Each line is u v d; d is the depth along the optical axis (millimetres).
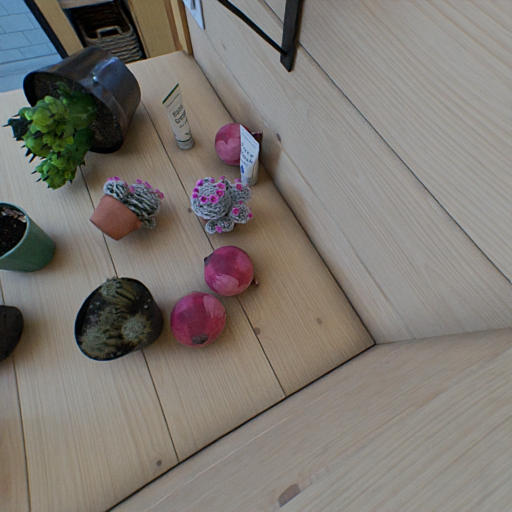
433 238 256
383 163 274
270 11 342
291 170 475
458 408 152
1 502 364
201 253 505
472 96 180
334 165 352
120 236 456
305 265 504
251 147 476
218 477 248
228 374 428
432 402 172
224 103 653
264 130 507
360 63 249
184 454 386
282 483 175
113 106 495
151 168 574
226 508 185
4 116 610
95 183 554
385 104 242
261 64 413
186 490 264
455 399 162
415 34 196
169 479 340
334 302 479
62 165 486
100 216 434
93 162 574
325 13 262
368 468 142
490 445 116
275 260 505
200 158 589
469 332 264
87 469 377
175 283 481
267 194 560
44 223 515
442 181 224
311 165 405
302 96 352
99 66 504
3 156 569
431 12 183
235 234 522
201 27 558
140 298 388
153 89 664
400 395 206
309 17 283
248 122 563
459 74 182
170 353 436
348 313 472
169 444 390
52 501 365
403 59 211
